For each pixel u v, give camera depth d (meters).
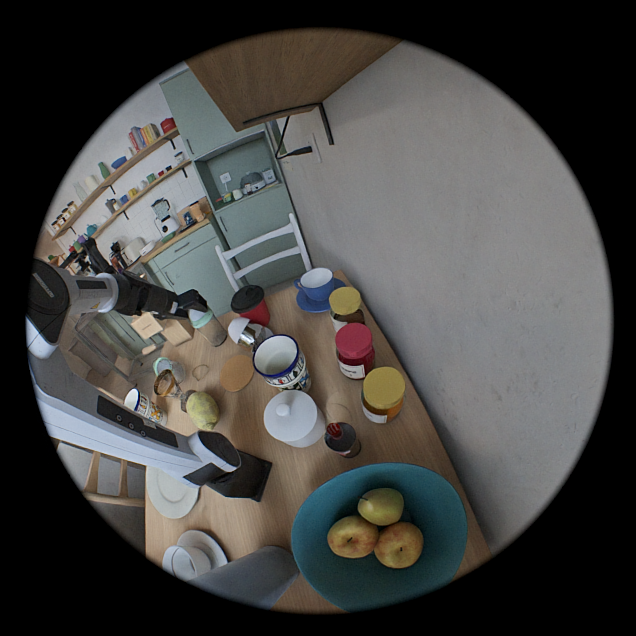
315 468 0.305
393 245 0.299
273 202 1.450
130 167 1.010
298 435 0.290
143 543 0.328
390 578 0.123
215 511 0.255
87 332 1.569
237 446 0.356
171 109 0.664
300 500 0.266
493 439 0.161
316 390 0.412
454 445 0.270
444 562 0.109
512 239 0.095
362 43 0.063
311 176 0.591
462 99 0.063
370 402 0.280
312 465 0.310
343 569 0.147
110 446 0.097
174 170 1.156
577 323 0.058
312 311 0.542
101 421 0.088
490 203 0.100
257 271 1.827
